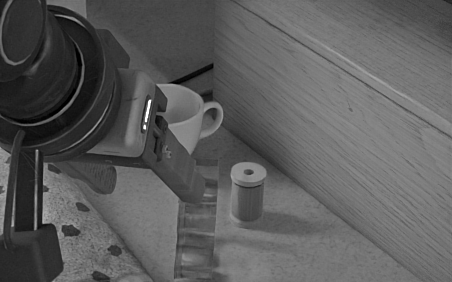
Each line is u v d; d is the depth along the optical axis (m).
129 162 0.512
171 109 0.841
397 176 0.706
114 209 0.777
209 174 0.693
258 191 0.748
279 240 0.753
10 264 0.451
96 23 1.028
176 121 0.843
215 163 0.713
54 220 0.703
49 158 0.481
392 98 0.686
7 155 0.763
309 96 0.761
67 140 0.460
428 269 0.709
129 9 1.057
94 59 0.469
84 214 0.720
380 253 0.744
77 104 0.464
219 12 0.826
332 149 0.758
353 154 0.739
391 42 0.737
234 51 0.825
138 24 1.030
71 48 0.453
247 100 0.831
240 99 0.840
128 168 0.822
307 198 0.797
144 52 0.982
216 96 0.869
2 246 0.450
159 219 0.768
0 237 0.455
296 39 0.754
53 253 0.460
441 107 0.665
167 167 0.549
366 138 0.721
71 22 0.478
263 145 0.832
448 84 0.690
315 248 0.746
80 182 0.804
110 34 0.512
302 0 0.789
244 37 0.808
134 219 0.767
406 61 0.714
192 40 1.005
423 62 0.714
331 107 0.743
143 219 0.768
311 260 0.735
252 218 0.759
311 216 0.778
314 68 0.746
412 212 0.705
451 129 0.649
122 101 0.491
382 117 0.700
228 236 0.754
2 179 0.742
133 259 0.702
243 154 0.844
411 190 0.698
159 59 0.971
